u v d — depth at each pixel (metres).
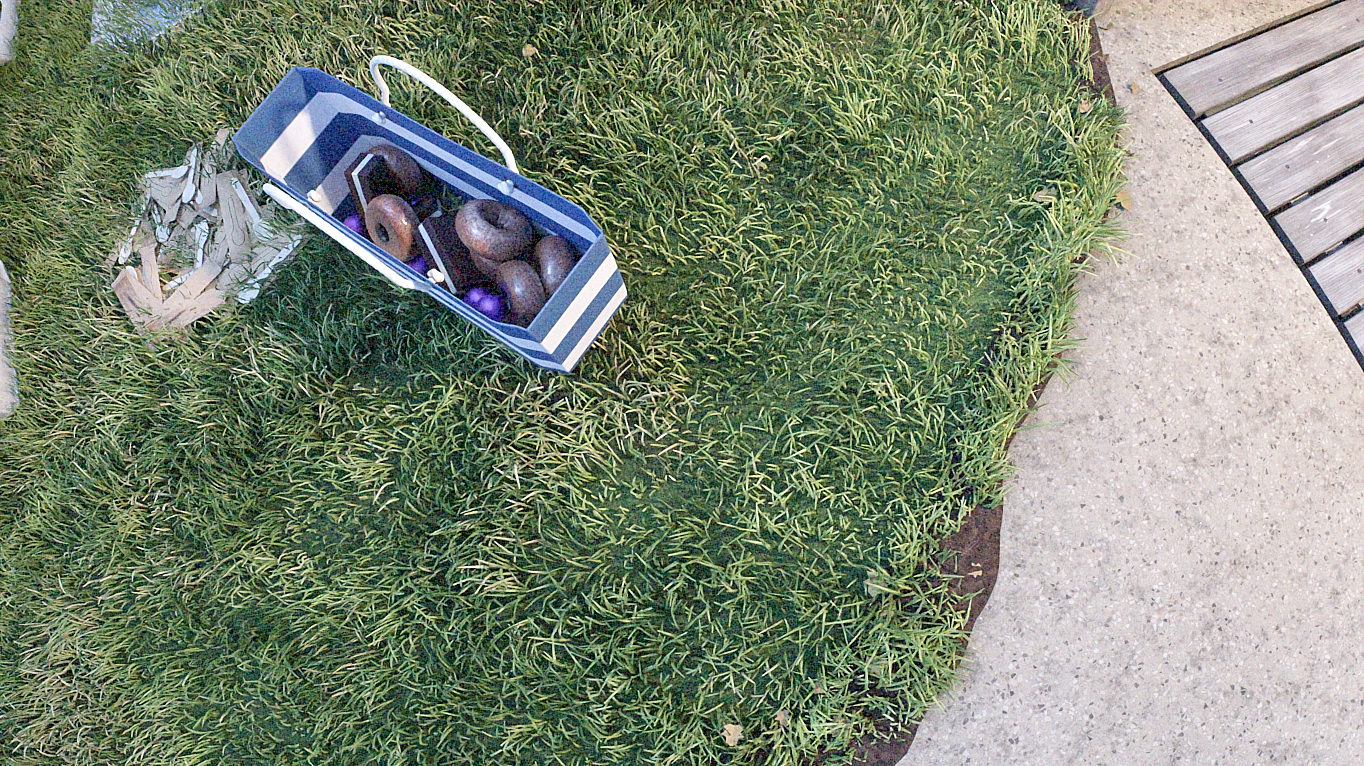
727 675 0.995
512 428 1.130
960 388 1.063
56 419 1.267
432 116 1.291
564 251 1.031
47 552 1.153
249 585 1.106
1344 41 1.119
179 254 1.281
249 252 1.258
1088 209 1.100
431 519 1.111
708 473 1.078
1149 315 1.046
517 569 1.074
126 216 1.352
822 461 1.058
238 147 0.990
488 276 1.090
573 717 1.004
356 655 1.021
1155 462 0.988
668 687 0.967
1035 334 1.046
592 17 1.263
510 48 1.340
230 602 1.115
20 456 1.225
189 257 1.296
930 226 1.137
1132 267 1.070
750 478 1.068
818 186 1.179
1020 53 1.190
